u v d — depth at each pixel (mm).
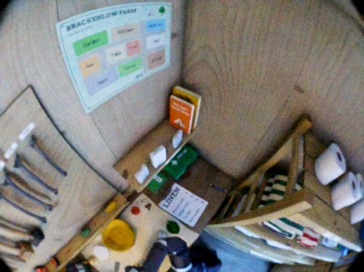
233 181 984
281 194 473
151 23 365
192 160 1013
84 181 462
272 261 883
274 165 658
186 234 731
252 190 626
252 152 723
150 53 453
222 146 865
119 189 767
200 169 1050
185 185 963
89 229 545
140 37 372
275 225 406
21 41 81
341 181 188
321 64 233
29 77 153
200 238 1356
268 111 517
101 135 469
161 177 984
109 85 390
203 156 1084
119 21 275
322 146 356
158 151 557
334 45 142
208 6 369
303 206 192
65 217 405
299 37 241
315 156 326
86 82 313
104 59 321
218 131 806
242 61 460
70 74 256
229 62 500
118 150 598
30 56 128
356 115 172
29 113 183
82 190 468
